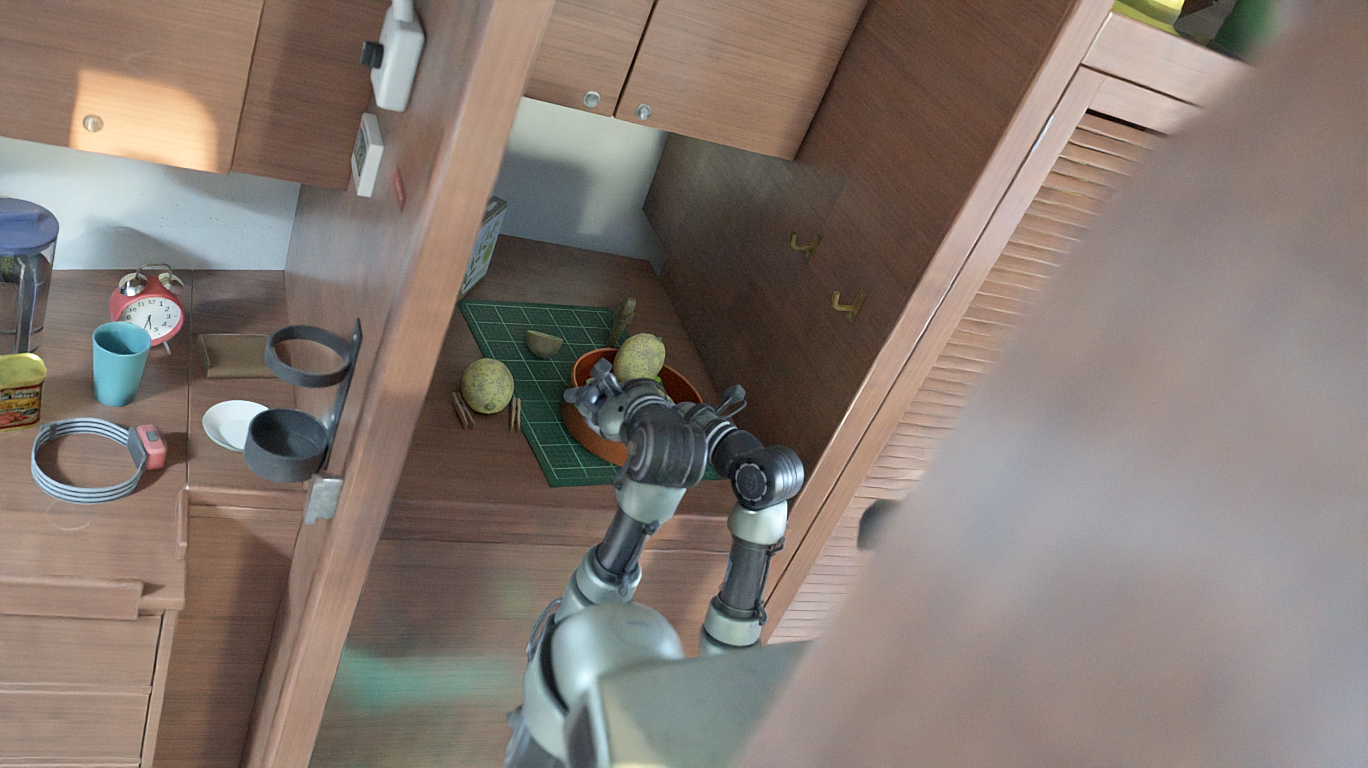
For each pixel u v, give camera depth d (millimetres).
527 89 1589
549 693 982
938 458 301
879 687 312
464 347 1762
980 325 1580
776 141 1776
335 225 1571
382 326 1244
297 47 1384
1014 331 282
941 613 293
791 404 1741
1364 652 195
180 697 1666
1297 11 293
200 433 1566
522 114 2049
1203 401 232
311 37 1382
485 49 991
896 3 1622
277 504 1502
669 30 1604
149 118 1360
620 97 1649
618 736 873
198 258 1860
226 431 1578
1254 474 219
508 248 2071
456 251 1107
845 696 325
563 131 2114
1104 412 254
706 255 2043
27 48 1261
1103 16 1313
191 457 1523
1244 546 219
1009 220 1464
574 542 1576
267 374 1704
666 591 1708
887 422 1632
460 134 1033
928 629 297
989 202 1435
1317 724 201
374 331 1276
